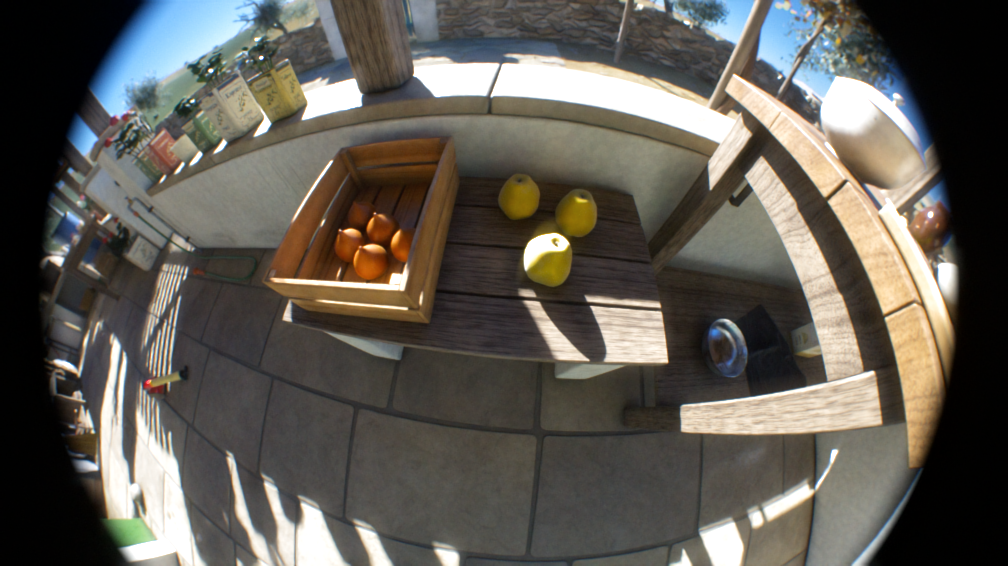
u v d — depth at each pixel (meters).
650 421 0.544
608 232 0.498
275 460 0.588
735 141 0.300
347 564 0.448
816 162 0.135
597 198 0.544
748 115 0.252
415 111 0.437
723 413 0.313
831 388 0.129
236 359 0.752
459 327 0.406
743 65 0.741
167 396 0.602
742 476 0.542
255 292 0.899
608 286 0.440
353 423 0.688
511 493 0.604
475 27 3.043
